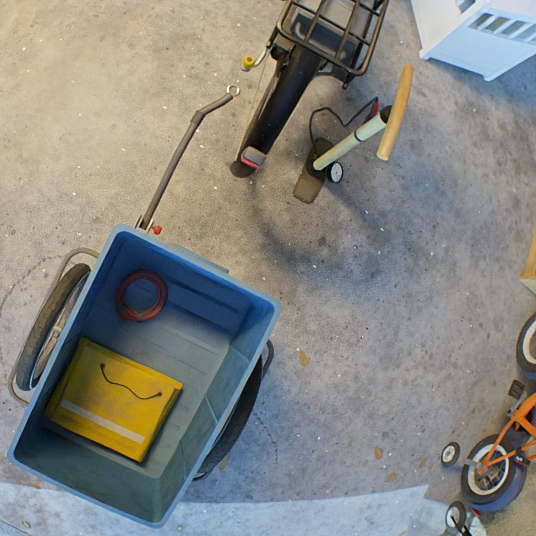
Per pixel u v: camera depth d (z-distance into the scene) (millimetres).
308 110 1438
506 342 1429
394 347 1421
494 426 1419
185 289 1172
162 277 1170
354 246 1428
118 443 1118
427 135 1444
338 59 603
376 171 1436
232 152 1430
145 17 1439
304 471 1405
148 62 1435
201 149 1429
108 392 1123
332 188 1432
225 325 1171
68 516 1390
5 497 1388
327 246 1426
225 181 1427
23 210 1416
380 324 1422
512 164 1450
